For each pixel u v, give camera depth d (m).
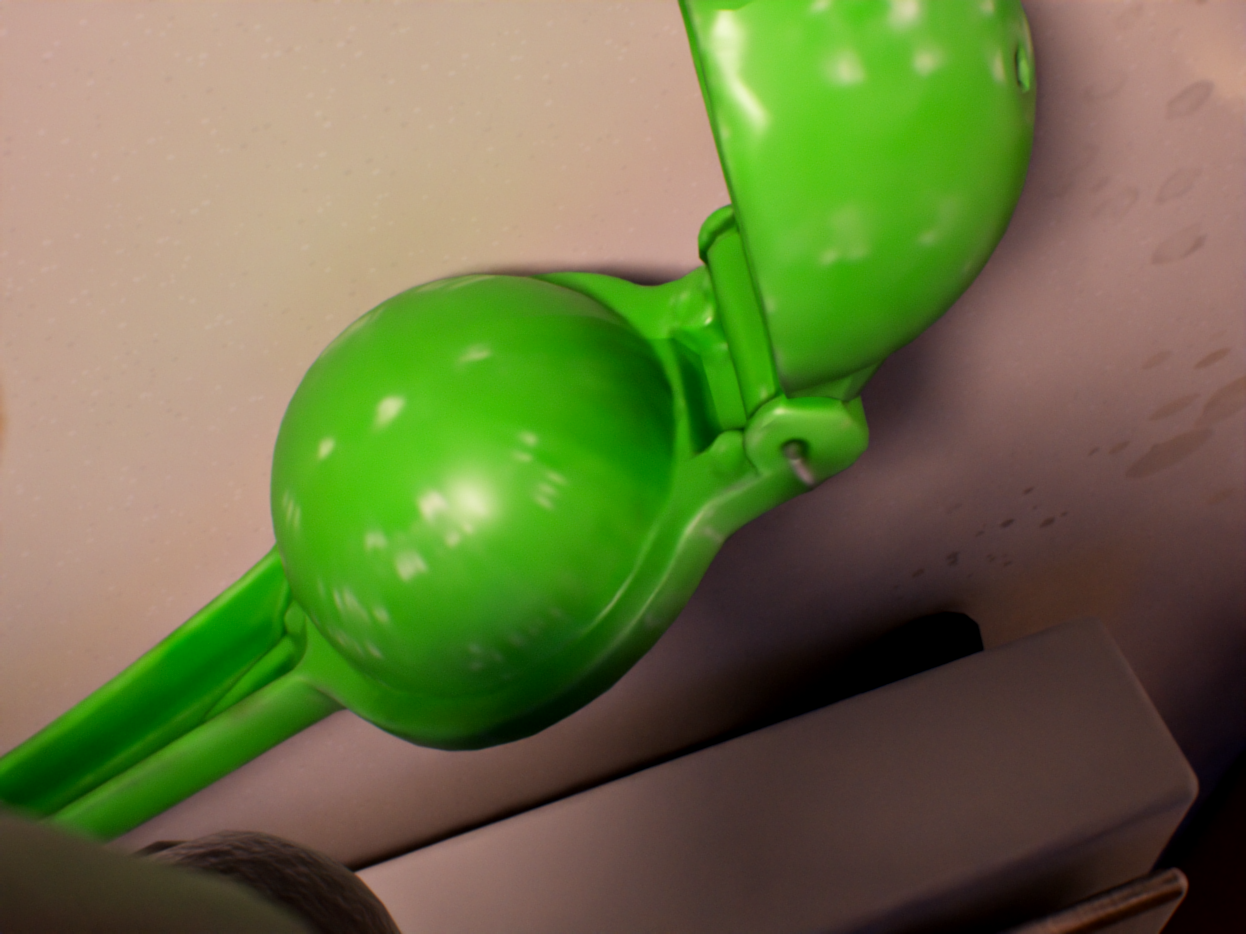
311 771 0.514
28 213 0.363
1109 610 0.608
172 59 0.352
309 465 0.381
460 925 0.516
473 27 0.372
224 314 0.397
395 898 0.517
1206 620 0.636
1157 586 0.609
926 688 0.553
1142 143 0.465
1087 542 0.577
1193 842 0.738
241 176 0.375
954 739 0.549
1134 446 0.551
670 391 0.386
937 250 0.330
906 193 0.324
